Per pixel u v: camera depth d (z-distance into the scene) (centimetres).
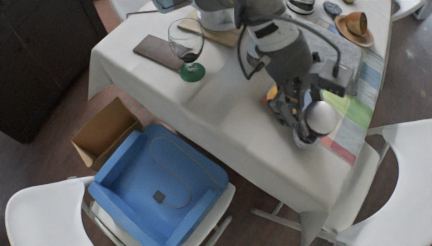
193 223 55.4
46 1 86.2
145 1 85.4
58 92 132.6
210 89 53.3
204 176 66.1
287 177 44.7
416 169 48.7
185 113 52.0
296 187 44.5
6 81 88.0
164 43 59.0
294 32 27.5
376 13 67.9
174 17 64.6
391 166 115.2
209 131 50.9
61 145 128.1
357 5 69.0
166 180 66.2
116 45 61.0
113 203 54.1
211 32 59.5
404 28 172.9
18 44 84.5
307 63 29.5
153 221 61.7
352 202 70.2
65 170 121.1
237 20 28.1
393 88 139.1
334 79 26.7
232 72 55.1
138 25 64.0
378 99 135.2
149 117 134.0
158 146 70.3
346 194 71.7
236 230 107.2
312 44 54.6
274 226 107.1
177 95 52.9
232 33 59.1
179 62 56.0
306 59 29.1
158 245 49.6
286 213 109.5
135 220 54.7
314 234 49.7
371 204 107.0
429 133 48.4
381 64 56.2
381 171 114.5
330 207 41.9
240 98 52.1
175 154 69.0
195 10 63.9
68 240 44.9
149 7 67.7
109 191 61.3
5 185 115.0
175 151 69.4
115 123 110.7
